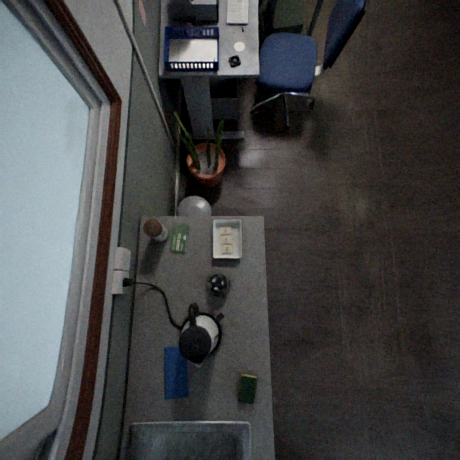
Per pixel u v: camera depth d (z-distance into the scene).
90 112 0.892
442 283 2.079
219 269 1.203
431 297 2.057
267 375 1.110
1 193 0.554
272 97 2.297
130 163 1.178
